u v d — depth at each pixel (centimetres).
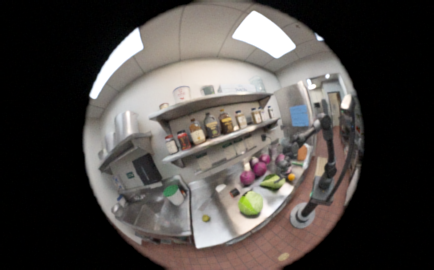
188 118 78.6
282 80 132.2
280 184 44.5
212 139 66.2
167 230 21.7
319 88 152.0
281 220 50.5
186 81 71.7
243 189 65.0
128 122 32.4
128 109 43.2
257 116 83.0
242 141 104.0
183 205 55.9
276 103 133.3
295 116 105.2
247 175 65.5
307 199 51.2
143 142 49.2
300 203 53.8
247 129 70.7
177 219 37.1
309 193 57.4
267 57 80.4
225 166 99.0
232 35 35.5
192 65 70.0
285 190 42.4
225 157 98.0
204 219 36.1
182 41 29.8
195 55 63.7
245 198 39.0
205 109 84.4
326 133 19.0
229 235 23.6
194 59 68.8
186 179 81.6
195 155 84.4
